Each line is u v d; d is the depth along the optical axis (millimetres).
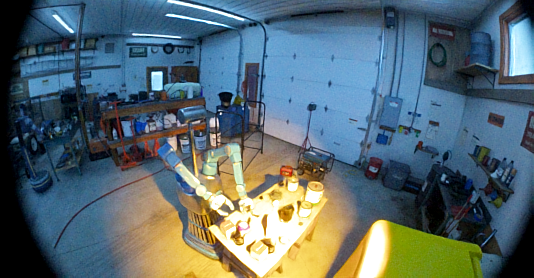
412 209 2071
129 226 1353
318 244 1646
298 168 3147
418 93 2527
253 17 4423
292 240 1037
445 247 359
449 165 2114
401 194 2504
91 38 3632
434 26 2010
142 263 991
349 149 3608
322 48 3613
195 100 3626
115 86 5126
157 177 2451
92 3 1725
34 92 1945
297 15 3764
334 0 2787
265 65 4794
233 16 4100
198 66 7670
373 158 3121
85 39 3424
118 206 1562
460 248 318
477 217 734
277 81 4613
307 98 4108
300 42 3941
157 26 4686
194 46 7750
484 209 754
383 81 2953
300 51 3992
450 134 2172
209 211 1244
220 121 4463
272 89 4775
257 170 3203
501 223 437
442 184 1422
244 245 958
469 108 1735
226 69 6048
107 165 2305
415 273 306
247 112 5015
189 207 1197
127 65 5344
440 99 2245
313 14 3517
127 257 968
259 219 1220
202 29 5786
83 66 3705
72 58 3116
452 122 2126
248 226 1072
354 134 3486
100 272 628
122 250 1012
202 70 7311
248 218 1214
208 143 4127
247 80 5524
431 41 2137
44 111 2478
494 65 982
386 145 3099
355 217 2069
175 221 1694
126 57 5203
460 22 1621
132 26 4100
